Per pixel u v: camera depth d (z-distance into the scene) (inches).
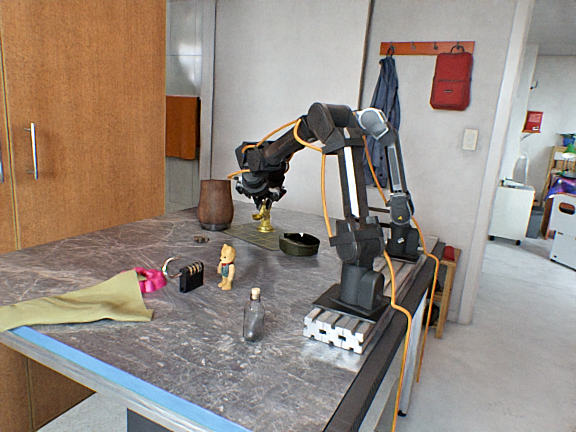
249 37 110.27
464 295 103.27
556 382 82.82
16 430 55.35
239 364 28.20
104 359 27.64
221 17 112.73
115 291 36.93
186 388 25.39
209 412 23.62
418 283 45.26
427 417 70.17
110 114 59.89
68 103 53.91
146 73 64.42
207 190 57.09
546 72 248.11
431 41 97.07
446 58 92.41
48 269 41.41
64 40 52.00
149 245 50.68
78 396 63.53
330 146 33.71
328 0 99.70
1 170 46.43
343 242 33.03
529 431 68.67
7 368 52.78
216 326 32.91
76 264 43.18
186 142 130.72
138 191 67.13
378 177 104.33
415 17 97.73
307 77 105.42
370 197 110.47
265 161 43.05
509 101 91.54
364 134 46.28
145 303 35.84
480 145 96.18
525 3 87.10
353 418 24.07
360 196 33.40
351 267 33.51
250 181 45.82
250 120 114.66
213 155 124.44
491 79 92.83
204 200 57.35
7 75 46.87
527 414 72.77
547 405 75.59
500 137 93.57
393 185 47.13
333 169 106.92
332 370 28.30
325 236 60.11
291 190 113.17
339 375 27.81
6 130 47.78
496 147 94.29
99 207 60.97
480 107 94.81
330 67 102.44
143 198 68.36
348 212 33.53
